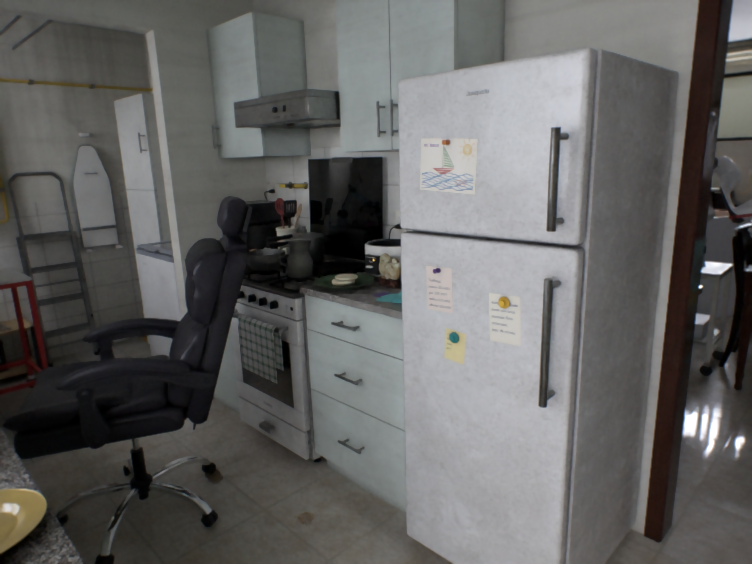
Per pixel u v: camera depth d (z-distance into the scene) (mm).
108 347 2269
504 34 2012
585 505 1564
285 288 2363
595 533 1667
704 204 1699
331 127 2807
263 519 2142
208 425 2930
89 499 2308
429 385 1706
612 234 1410
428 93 1492
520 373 1448
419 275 1647
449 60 1834
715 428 2730
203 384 1914
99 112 4031
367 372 2059
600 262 1379
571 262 1284
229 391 2955
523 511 1530
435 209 1552
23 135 3709
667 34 1631
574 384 1374
